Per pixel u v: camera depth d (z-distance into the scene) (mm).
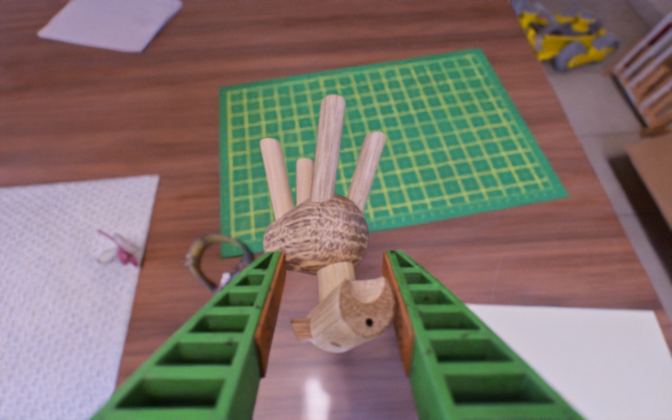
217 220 396
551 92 476
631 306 333
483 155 424
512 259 361
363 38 548
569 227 376
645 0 1684
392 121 456
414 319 68
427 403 56
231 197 406
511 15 564
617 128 1377
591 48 1483
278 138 448
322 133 96
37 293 358
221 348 63
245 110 475
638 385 300
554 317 330
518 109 463
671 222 986
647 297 337
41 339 335
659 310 331
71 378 317
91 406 305
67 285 361
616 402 294
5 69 542
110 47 553
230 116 471
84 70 534
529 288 345
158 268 370
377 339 327
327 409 300
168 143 455
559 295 341
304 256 93
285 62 527
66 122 481
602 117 1407
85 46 563
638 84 1376
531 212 387
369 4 593
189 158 442
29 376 319
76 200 413
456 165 418
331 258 91
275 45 548
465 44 533
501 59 513
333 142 96
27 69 540
